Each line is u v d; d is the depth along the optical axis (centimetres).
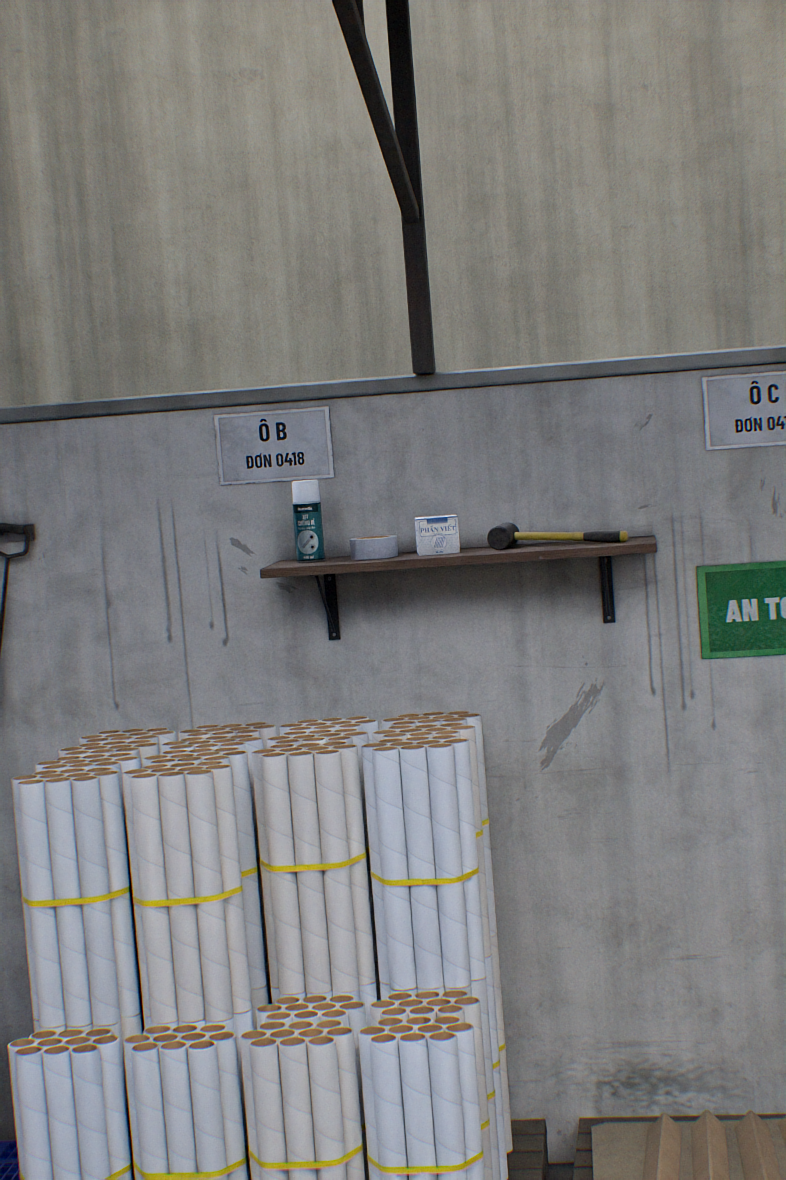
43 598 469.2
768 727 450.5
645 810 456.0
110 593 467.0
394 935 399.8
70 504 466.1
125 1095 395.2
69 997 392.6
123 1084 384.2
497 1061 423.3
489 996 421.3
